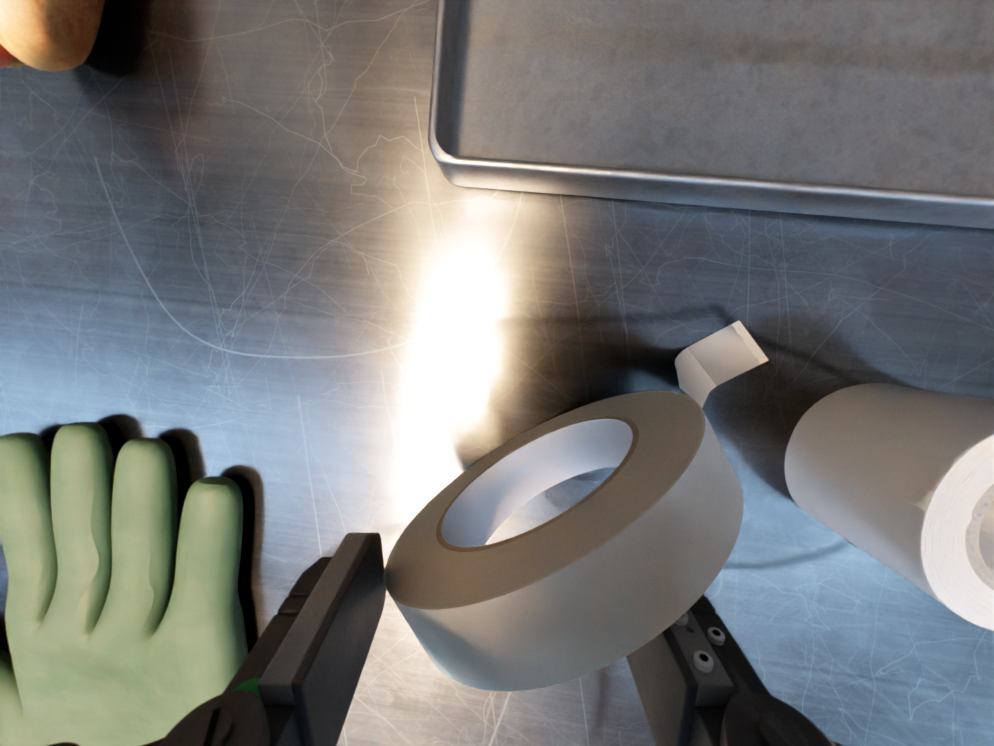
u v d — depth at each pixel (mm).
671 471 69
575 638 61
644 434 89
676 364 130
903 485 99
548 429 135
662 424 89
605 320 140
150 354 157
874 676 152
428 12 130
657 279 137
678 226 134
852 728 156
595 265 138
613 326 140
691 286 136
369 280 145
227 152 142
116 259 152
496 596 62
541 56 127
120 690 163
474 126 131
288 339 151
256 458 160
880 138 122
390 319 147
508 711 167
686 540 64
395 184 139
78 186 149
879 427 112
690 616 66
